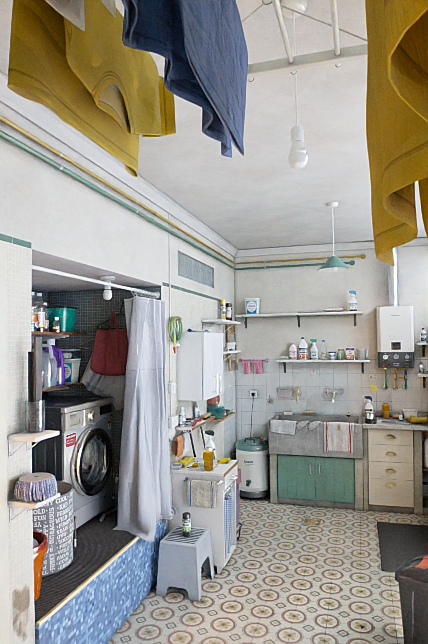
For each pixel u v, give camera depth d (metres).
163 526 3.351
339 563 3.481
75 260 2.404
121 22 0.784
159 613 2.851
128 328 3.192
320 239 4.951
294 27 1.447
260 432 5.374
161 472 3.253
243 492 4.959
